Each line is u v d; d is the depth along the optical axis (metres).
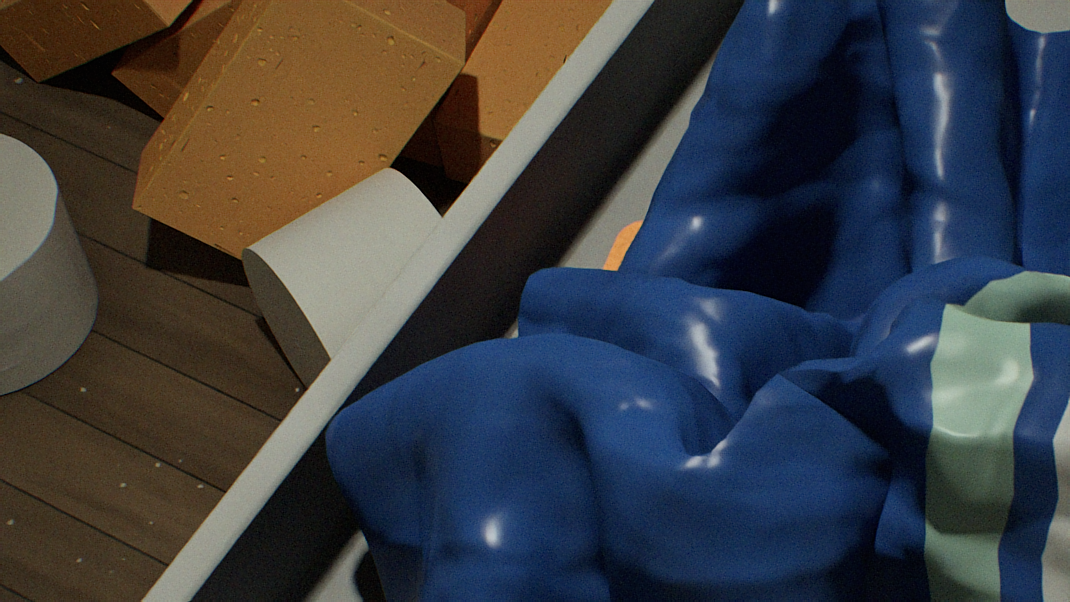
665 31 0.542
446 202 1.564
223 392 1.494
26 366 1.490
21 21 1.585
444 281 0.495
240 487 0.467
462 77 1.545
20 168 1.474
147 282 1.544
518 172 0.506
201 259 1.552
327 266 1.373
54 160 1.605
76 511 1.453
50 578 1.429
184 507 1.450
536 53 1.552
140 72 1.572
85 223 1.574
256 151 1.446
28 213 1.454
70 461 1.473
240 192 1.465
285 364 1.502
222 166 1.452
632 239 0.528
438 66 1.415
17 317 1.456
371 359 0.482
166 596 0.455
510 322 0.521
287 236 1.394
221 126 1.433
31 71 1.634
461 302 0.506
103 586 1.424
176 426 1.482
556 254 0.530
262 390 1.493
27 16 1.576
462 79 1.544
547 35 1.560
